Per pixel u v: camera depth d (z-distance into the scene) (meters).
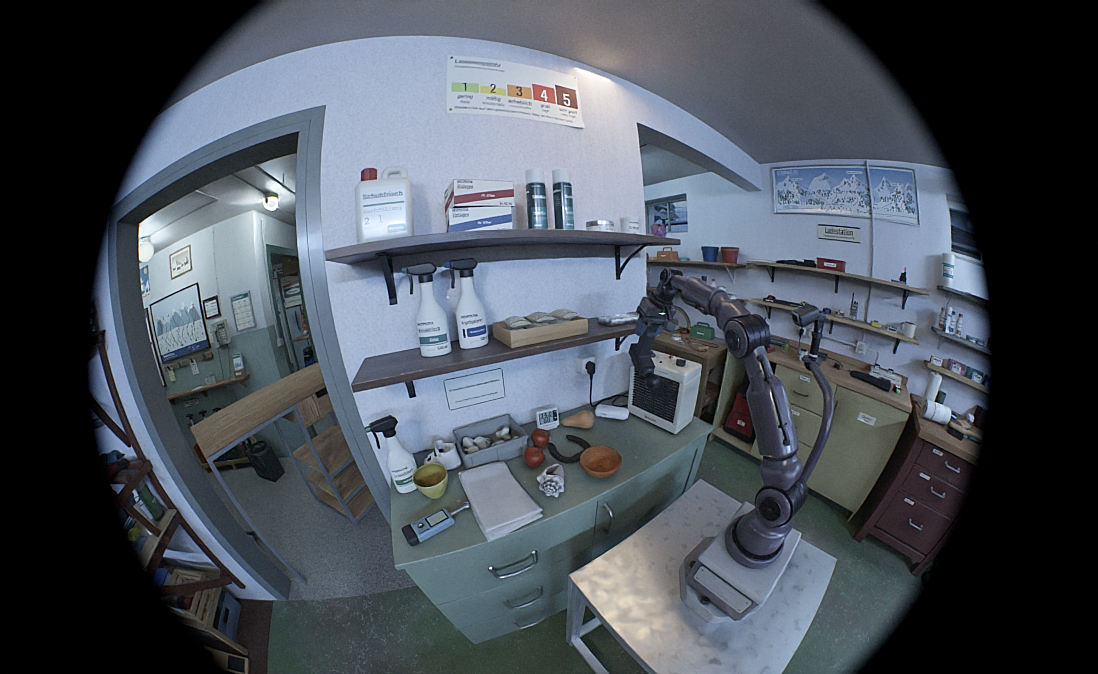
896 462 0.625
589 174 0.864
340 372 0.686
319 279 0.595
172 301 0.979
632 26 0.450
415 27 0.401
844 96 0.318
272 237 1.680
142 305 0.284
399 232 0.546
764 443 0.339
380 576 1.032
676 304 2.611
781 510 0.282
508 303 0.873
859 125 0.411
